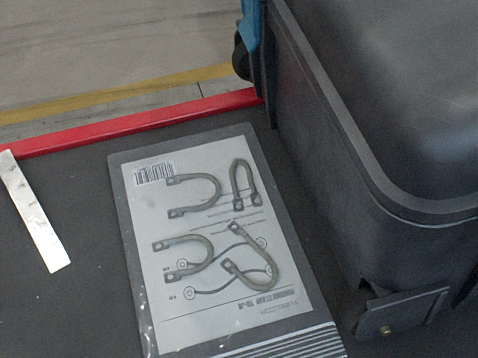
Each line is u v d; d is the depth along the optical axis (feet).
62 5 8.144
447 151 0.938
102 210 1.755
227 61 7.250
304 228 1.685
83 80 7.137
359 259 1.333
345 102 1.167
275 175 1.812
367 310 1.306
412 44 1.043
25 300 1.576
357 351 1.450
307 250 1.638
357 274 1.362
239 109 2.001
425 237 1.072
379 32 1.077
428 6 1.111
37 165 1.878
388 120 1.005
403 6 1.114
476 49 1.027
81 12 8.022
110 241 1.684
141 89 6.990
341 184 1.323
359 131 1.128
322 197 1.512
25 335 1.512
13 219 1.747
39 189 1.816
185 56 7.343
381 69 1.039
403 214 1.040
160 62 7.290
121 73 7.190
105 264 1.636
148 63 7.288
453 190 0.999
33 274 1.625
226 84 6.986
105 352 1.475
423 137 0.947
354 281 1.417
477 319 1.489
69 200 1.784
